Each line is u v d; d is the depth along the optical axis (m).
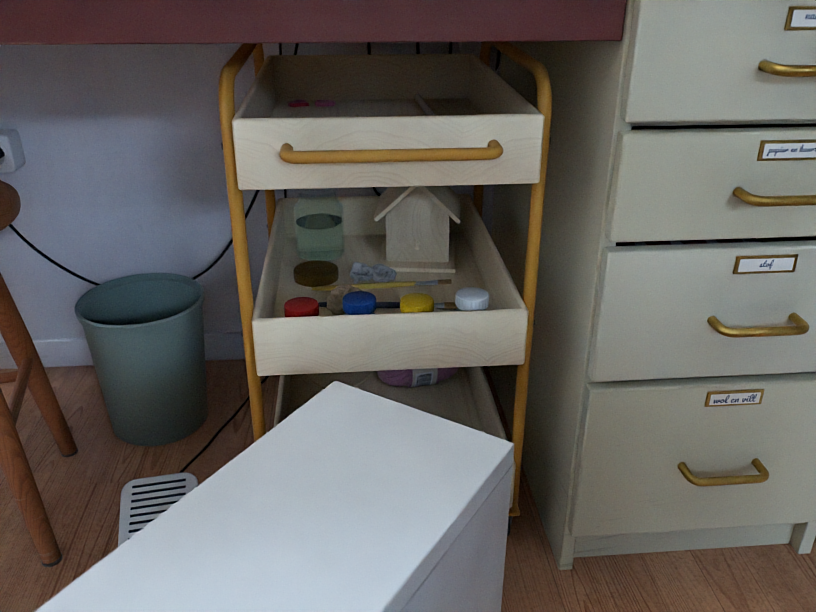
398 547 0.512
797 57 0.675
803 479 0.900
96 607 0.466
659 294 0.770
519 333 0.828
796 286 0.780
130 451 1.175
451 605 0.575
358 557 0.504
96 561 0.970
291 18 0.645
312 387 1.177
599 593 0.926
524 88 1.049
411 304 0.848
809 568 0.964
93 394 1.319
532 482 1.084
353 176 0.732
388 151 0.690
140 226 1.305
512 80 1.120
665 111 0.685
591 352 0.807
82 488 1.097
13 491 0.917
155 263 1.337
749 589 0.933
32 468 1.137
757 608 0.907
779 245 0.763
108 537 1.009
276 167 0.722
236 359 1.429
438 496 0.558
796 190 0.732
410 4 0.649
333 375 1.199
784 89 0.686
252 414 0.878
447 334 0.820
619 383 0.829
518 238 1.118
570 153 0.847
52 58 1.173
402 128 0.716
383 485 0.569
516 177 0.748
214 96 1.220
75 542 1.000
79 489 1.095
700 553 0.987
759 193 0.730
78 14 0.629
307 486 0.568
